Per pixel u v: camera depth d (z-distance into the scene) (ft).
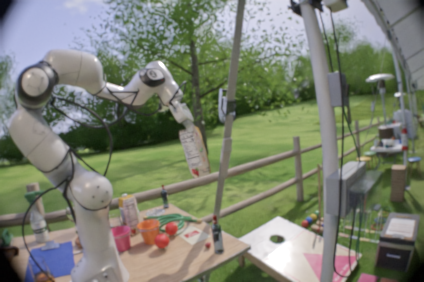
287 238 5.457
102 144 70.275
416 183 7.992
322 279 2.037
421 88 30.190
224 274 5.150
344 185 1.596
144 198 5.221
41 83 1.297
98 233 1.748
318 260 4.435
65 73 1.617
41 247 2.331
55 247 2.429
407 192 7.435
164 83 2.537
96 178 1.647
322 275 2.042
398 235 3.575
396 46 9.849
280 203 9.781
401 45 10.382
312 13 1.888
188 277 1.965
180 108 2.374
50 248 2.375
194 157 2.577
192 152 2.580
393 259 3.528
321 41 1.902
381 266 3.770
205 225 3.234
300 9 1.997
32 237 2.672
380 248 3.858
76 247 2.552
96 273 1.644
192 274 2.006
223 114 3.175
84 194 1.539
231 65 2.988
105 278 1.659
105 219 1.824
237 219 8.655
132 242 2.787
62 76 1.610
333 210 1.688
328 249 1.990
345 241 5.546
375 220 6.120
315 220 7.431
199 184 6.273
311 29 1.913
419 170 8.749
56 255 2.233
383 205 7.019
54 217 3.872
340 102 1.784
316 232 6.497
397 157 13.697
